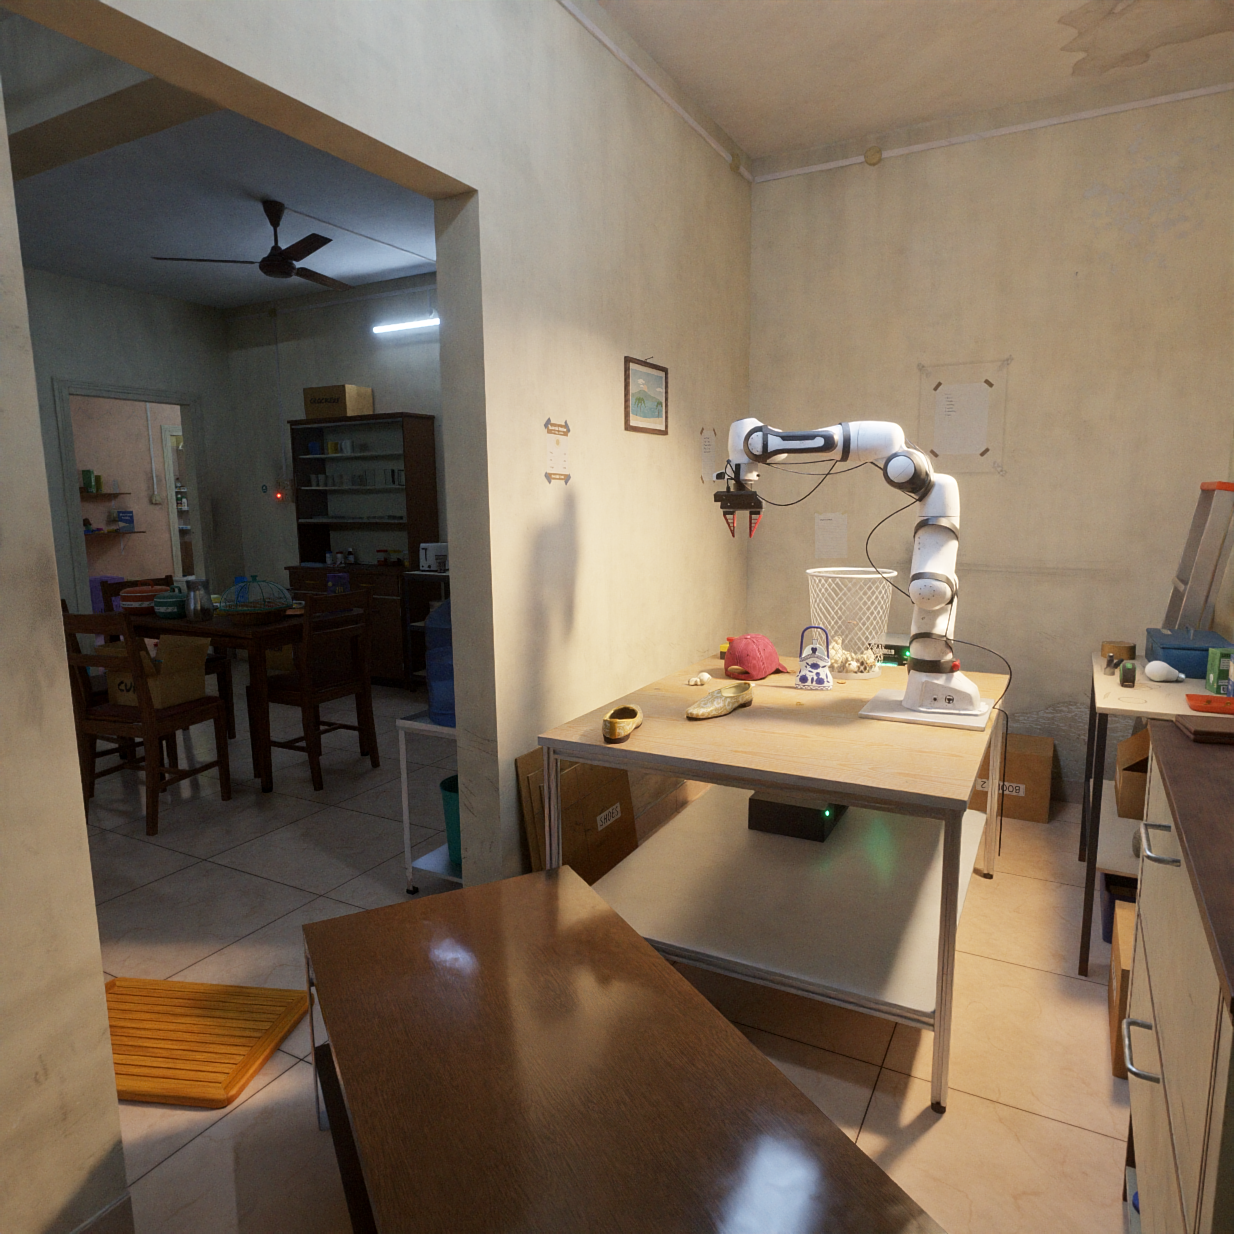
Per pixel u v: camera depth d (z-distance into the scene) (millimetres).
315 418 5943
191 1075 1893
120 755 4303
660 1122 1176
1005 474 3504
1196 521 3104
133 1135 1754
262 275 5713
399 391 5959
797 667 2941
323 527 6405
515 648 2427
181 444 10840
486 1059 1312
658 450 3167
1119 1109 1794
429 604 5673
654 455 3140
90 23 1384
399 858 3084
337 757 4294
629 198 2850
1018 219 3354
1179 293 3139
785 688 2627
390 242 5008
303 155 3723
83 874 1384
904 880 2368
